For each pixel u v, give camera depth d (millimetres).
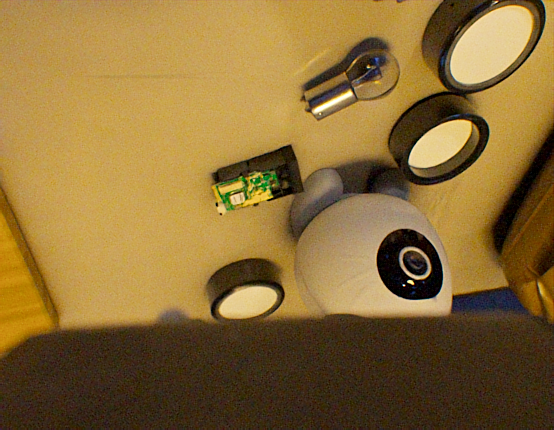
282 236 339
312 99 250
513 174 360
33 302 292
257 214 316
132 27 215
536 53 288
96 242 296
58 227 280
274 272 350
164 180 277
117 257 309
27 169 250
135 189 276
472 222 389
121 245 303
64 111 234
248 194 287
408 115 287
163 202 288
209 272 344
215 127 261
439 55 247
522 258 366
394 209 283
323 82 253
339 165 306
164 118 249
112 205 279
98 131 245
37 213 270
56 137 242
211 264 339
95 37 215
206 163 276
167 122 252
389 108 285
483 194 367
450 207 368
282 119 269
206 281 350
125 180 270
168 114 249
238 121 263
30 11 202
